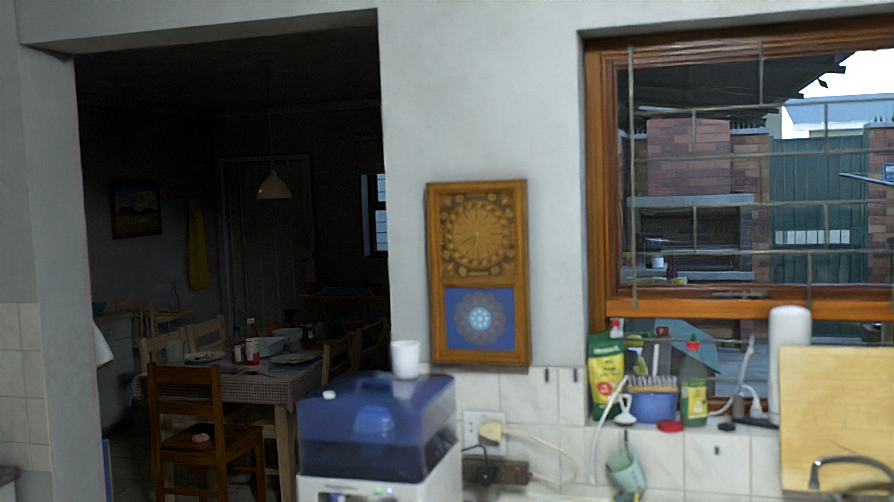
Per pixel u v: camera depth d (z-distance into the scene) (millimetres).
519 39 1988
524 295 1999
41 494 2536
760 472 1914
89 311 2684
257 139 7698
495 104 2020
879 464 1739
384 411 1828
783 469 1863
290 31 2368
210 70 5148
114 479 4913
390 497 1785
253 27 2289
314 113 7506
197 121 7619
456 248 2049
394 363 1954
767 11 1824
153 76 5325
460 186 2016
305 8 2140
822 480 1837
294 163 7818
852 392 1843
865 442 1822
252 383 4162
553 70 1972
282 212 7903
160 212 7033
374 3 2085
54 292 2535
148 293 6896
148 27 2281
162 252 7087
